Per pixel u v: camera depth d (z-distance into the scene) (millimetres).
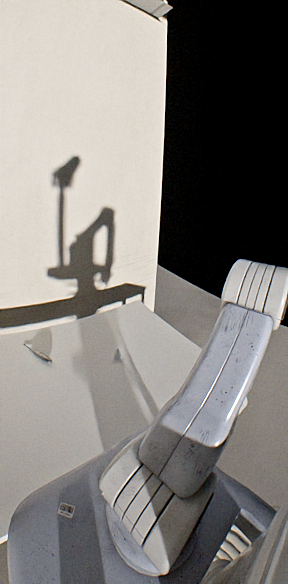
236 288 227
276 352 992
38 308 903
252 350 152
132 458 73
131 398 393
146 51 1607
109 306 1192
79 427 256
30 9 1039
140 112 1520
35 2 1058
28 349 538
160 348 662
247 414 528
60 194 1106
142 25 1604
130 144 1443
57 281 1011
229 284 237
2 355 459
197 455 65
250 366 137
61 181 1118
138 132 1494
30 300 886
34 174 1025
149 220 1489
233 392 118
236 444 357
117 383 457
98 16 1346
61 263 1047
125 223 1358
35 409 281
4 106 948
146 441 89
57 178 1105
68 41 1199
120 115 1410
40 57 1083
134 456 75
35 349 550
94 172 1255
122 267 1302
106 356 593
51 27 1127
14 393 314
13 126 974
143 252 1427
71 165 1166
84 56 1266
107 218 1278
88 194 1215
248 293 215
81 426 261
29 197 993
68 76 1192
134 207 1417
